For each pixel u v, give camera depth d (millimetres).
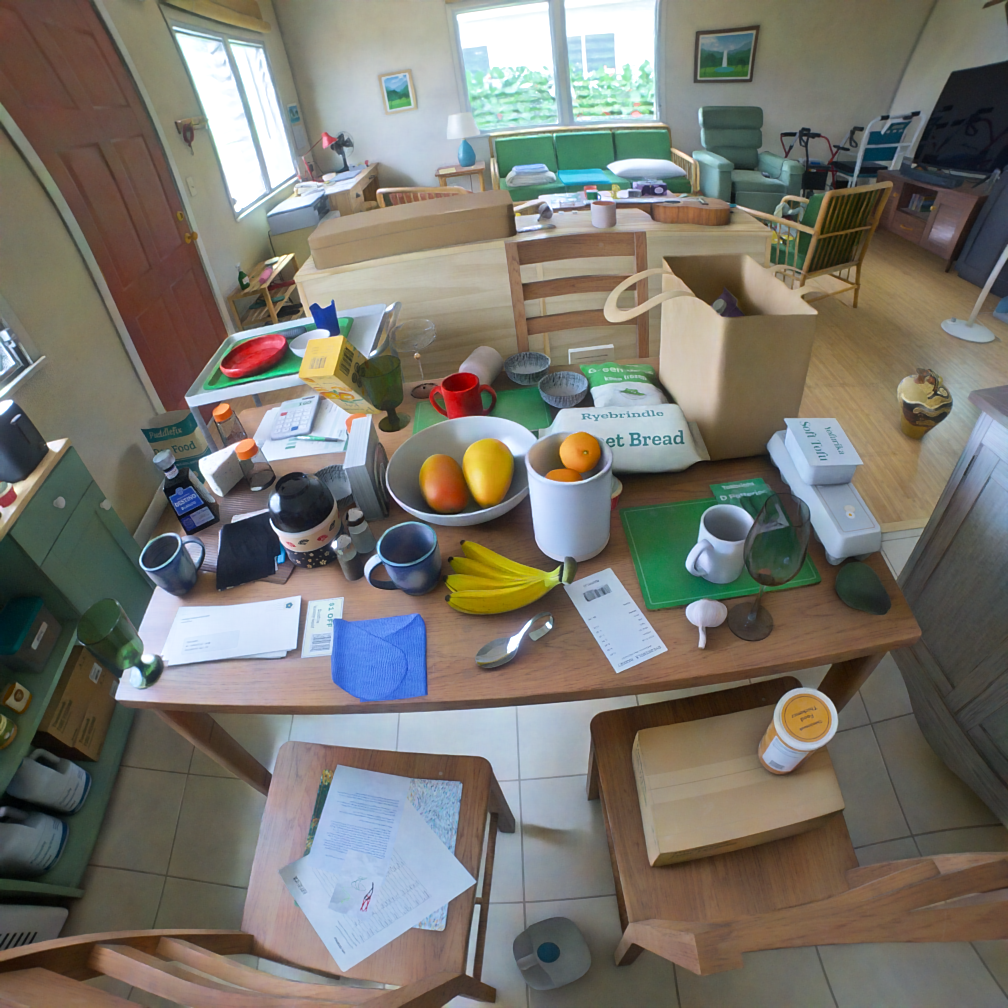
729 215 1606
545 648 792
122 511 2087
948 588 1083
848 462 809
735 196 3930
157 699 793
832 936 328
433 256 1672
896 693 1345
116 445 2064
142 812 1364
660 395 1127
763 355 862
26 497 1220
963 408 2211
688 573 843
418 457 1058
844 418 2244
